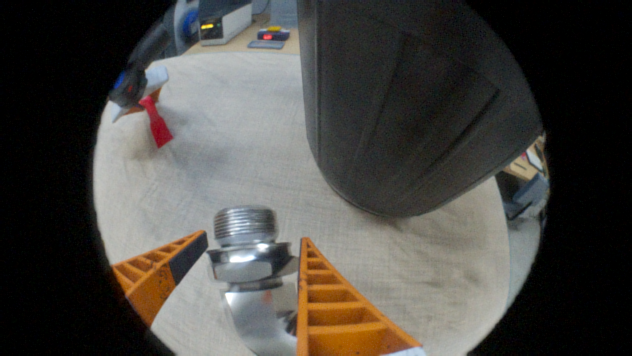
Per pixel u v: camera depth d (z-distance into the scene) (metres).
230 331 0.164
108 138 0.265
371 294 0.207
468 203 0.290
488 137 0.093
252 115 0.329
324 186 0.274
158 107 0.322
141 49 0.123
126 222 0.198
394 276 0.220
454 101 0.085
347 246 0.235
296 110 0.347
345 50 0.104
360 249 0.235
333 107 0.150
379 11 0.068
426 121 0.105
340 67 0.117
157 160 0.259
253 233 0.108
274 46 0.579
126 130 0.282
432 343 0.171
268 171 0.276
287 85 0.385
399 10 0.061
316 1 0.092
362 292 0.207
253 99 0.352
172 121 0.305
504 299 0.194
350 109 0.136
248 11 0.646
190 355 0.127
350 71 0.113
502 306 0.186
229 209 0.110
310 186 0.272
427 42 0.068
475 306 0.197
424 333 0.180
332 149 0.193
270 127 0.319
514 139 0.086
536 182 0.588
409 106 0.104
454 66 0.070
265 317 0.090
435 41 0.065
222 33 0.554
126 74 0.127
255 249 0.100
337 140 0.175
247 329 0.086
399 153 0.138
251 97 0.355
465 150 0.109
